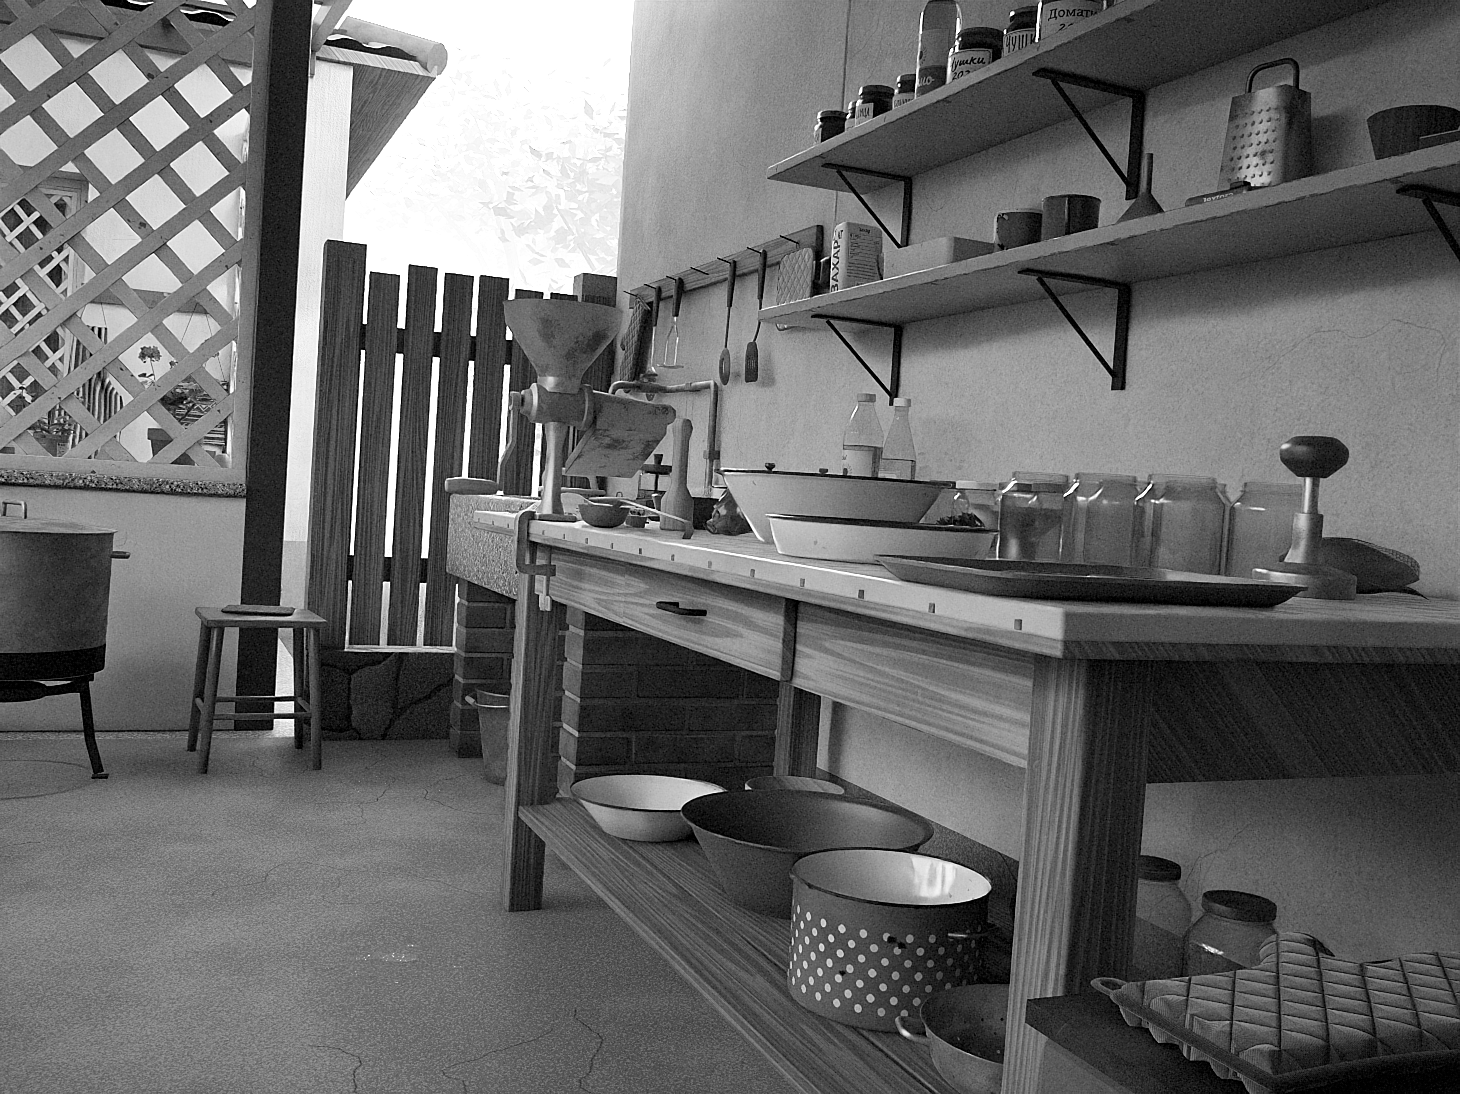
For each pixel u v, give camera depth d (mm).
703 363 3739
